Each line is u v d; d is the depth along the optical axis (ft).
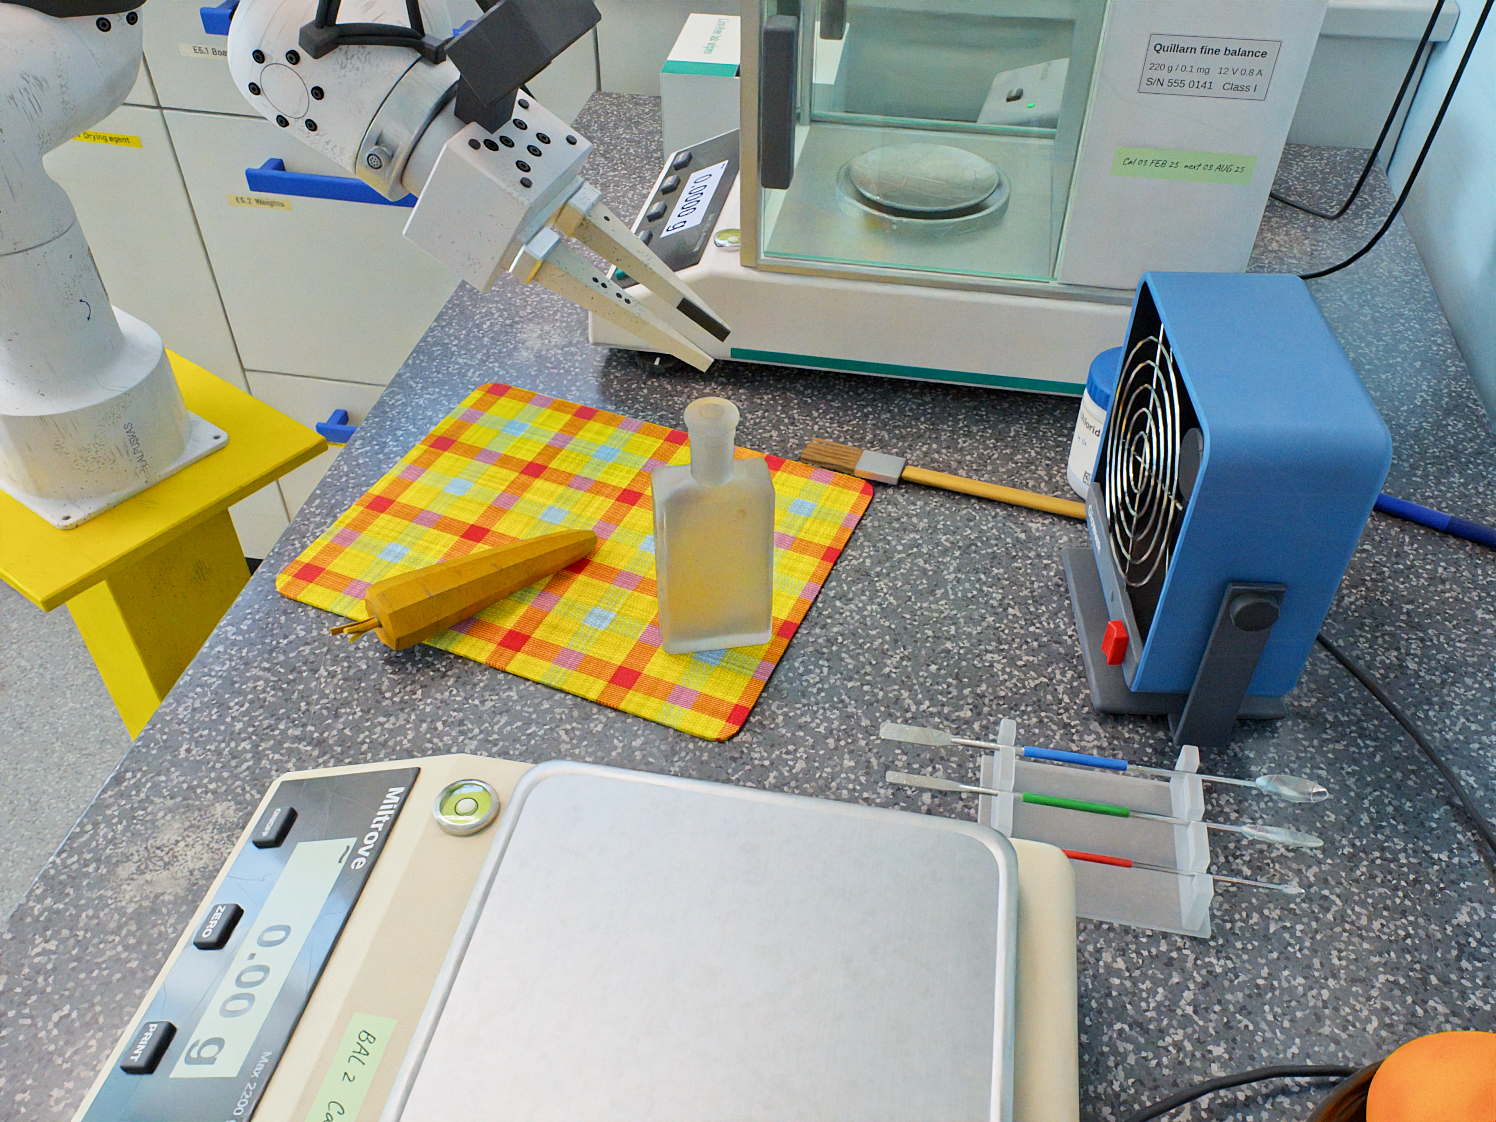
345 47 2.018
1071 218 2.262
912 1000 1.261
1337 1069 1.469
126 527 2.779
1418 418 2.464
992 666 1.966
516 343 2.649
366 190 4.052
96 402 2.703
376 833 1.484
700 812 1.429
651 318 2.181
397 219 4.255
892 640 2.007
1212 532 1.588
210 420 3.077
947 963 1.291
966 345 2.396
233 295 4.590
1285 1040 1.518
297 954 1.378
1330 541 1.589
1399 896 1.667
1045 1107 1.234
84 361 2.713
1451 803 1.779
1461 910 1.653
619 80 3.799
